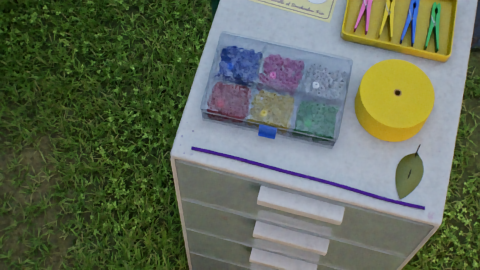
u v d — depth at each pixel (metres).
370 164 0.988
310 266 1.273
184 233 1.317
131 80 1.725
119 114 1.696
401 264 1.160
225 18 1.061
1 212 1.607
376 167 0.987
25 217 1.614
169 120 1.705
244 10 1.067
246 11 1.067
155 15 1.808
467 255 1.609
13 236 1.598
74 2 1.815
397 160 0.992
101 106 1.701
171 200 1.637
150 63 1.756
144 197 1.622
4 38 1.769
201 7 1.808
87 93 1.703
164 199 1.618
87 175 1.655
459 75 1.042
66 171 1.644
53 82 1.715
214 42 1.047
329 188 0.974
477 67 1.788
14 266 1.574
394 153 0.995
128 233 1.603
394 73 0.988
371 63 1.043
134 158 1.656
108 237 1.605
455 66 1.047
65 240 1.599
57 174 1.653
